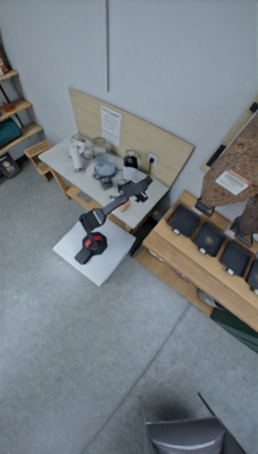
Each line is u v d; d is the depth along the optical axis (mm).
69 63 816
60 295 1475
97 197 1067
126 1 430
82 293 1502
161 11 407
